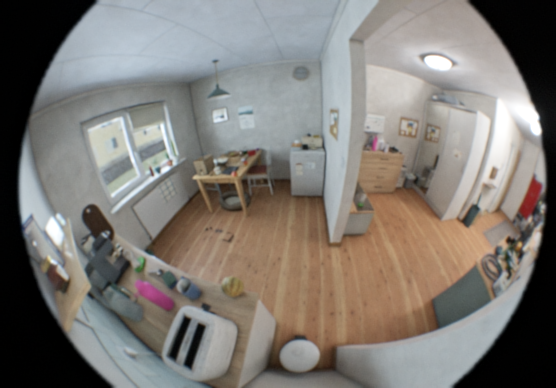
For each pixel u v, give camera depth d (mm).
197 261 1516
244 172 2151
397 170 2219
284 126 2580
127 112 1136
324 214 2196
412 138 2223
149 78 1153
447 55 407
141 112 1391
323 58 1604
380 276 1190
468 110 753
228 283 478
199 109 2525
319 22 740
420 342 110
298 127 2558
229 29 772
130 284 414
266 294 1203
